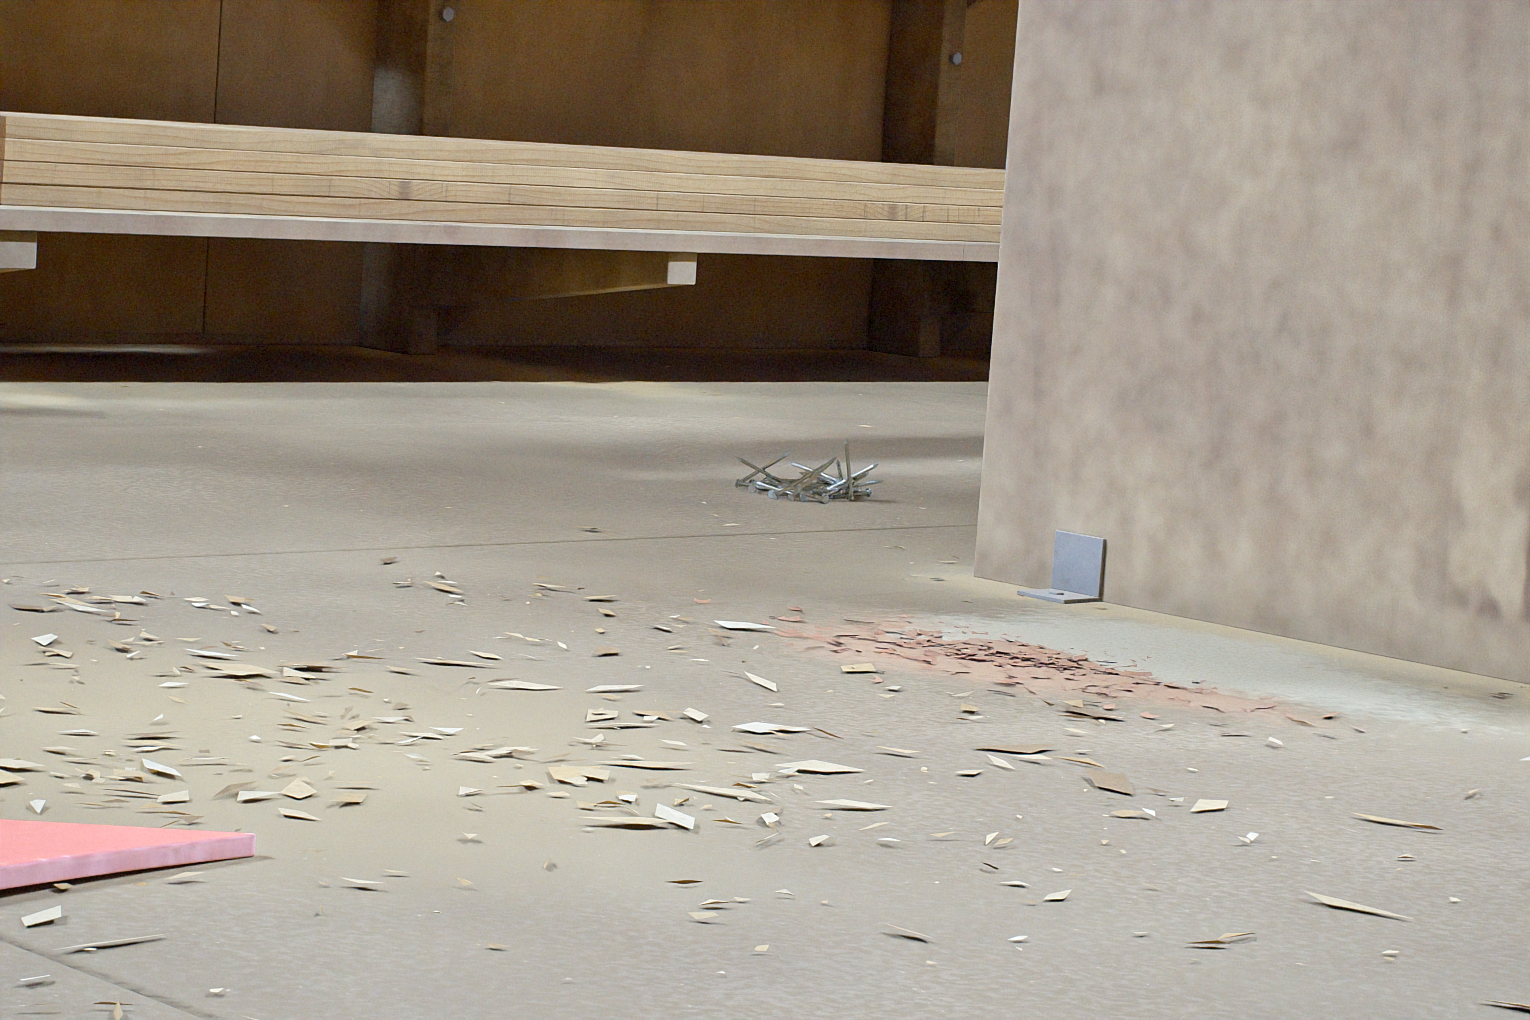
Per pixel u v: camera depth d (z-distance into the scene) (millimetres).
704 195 3735
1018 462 2392
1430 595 2164
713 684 1905
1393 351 2179
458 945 1295
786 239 3753
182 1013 1176
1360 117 2192
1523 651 2119
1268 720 1920
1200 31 2277
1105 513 2340
